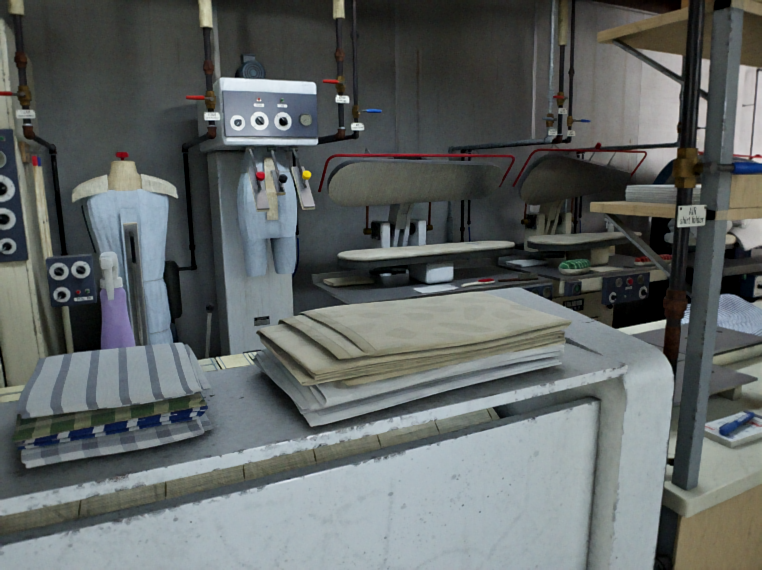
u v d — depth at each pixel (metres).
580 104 4.591
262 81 2.524
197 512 0.547
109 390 0.513
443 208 4.181
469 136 4.174
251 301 3.102
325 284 3.233
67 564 0.500
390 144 3.905
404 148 3.957
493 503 0.720
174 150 3.299
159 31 3.150
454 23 3.960
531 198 3.768
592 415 0.775
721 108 0.781
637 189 1.021
